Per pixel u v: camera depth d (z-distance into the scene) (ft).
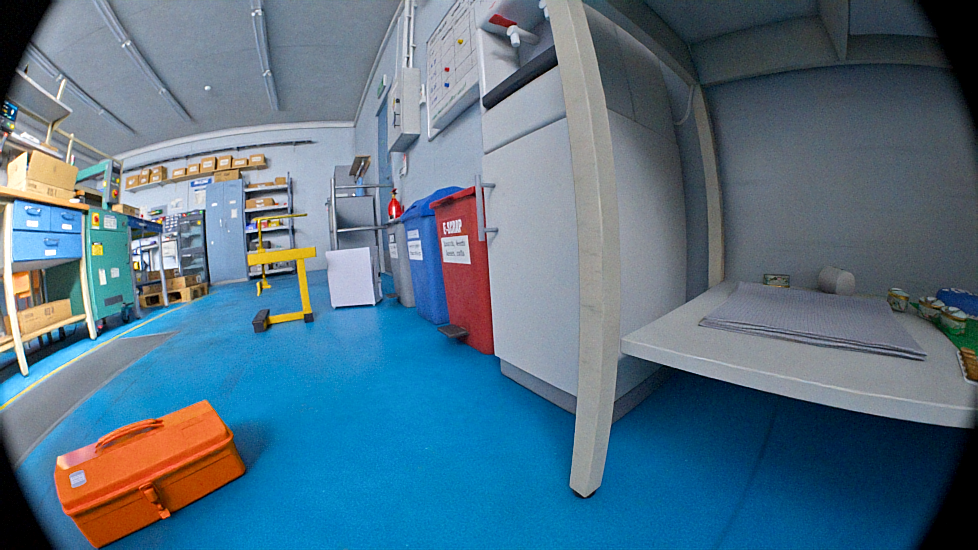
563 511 0.888
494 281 2.051
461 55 4.234
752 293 1.042
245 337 3.220
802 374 0.400
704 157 1.512
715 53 1.204
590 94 0.748
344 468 1.152
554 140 1.385
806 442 0.706
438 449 1.353
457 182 4.962
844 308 0.592
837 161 0.779
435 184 5.823
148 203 9.762
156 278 5.966
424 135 6.113
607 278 0.817
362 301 5.048
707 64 1.288
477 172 4.353
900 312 0.344
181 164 10.904
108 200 2.551
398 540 0.768
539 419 1.575
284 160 14.873
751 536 0.455
